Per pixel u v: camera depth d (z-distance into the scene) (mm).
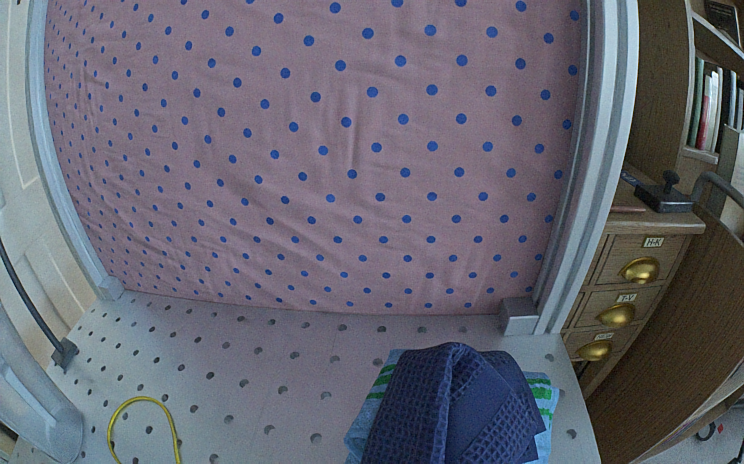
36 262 568
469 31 204
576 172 245
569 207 266
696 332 337
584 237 264
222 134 270
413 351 261
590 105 199
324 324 384
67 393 226
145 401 262
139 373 296
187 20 203
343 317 393
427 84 233
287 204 311
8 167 382
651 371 456
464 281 348
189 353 336
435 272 344
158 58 223
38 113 223
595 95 189
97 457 165
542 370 294
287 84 241
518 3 184
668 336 424
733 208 292
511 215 294
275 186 300
